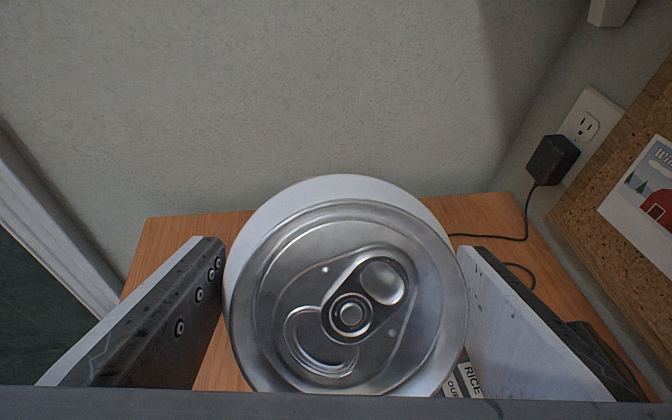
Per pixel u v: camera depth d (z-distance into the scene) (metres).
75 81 0.373
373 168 0.538
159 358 0.060
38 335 0.772
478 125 0.508
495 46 0.421
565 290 0.429
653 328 0.333
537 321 0.062
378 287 0.080
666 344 0.322
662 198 0.315
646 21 0.335
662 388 0.346
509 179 0.558
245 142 0.465
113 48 0.355
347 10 0.364
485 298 0.079
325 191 0.082
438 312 0.081
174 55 0.370
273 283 0.077
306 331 0.079
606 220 0.373
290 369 0.079
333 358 0.080
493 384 0.074
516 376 0.065
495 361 0.073
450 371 0.079
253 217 0.086
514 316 0.067
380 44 0.396
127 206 0.515
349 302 0.078
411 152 0.526
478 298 0.083
